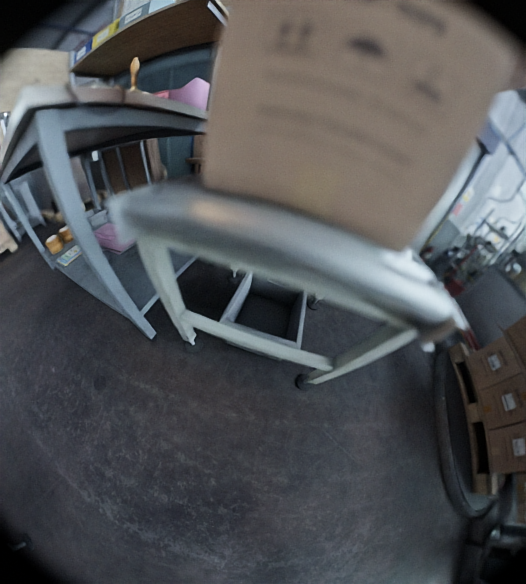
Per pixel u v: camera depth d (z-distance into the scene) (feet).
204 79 3.595
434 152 0.235
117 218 0.479
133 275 1.777
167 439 1.167
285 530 0.646
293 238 0.453
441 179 0.283
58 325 1.373
